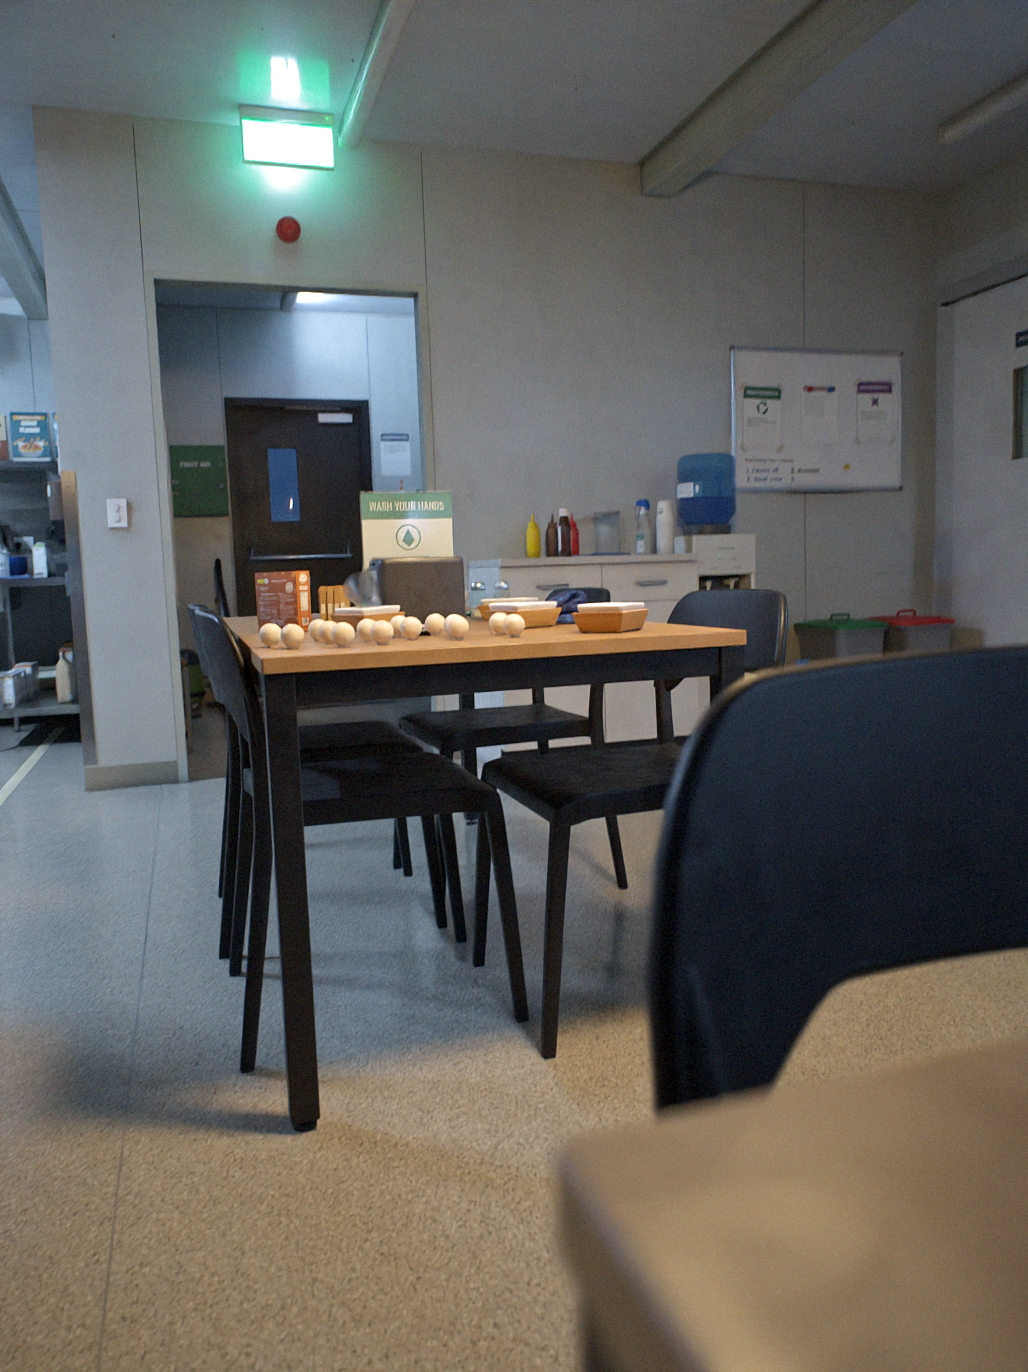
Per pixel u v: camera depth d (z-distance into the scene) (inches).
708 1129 8.05
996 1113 8.14
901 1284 6.26
